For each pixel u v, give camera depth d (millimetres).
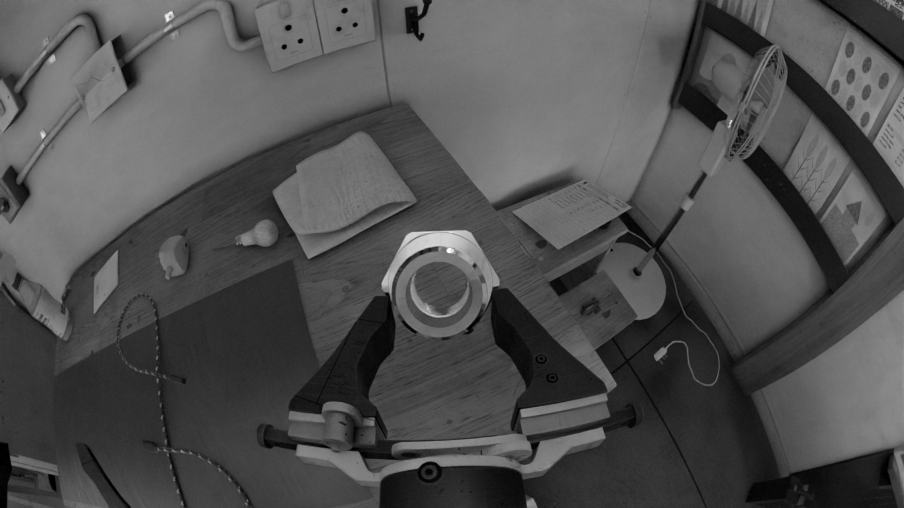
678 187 1144
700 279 1157
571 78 699
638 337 1127
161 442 202
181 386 252
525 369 154
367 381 155
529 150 849
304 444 111
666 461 793
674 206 1204
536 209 905
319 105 503
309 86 465
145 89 284
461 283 336
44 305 181
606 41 634
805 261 547
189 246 374
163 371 259
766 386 755
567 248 842
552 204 907
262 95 432
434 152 462
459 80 591
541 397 122
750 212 795
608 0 527
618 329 927
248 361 280
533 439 113
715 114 768
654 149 1194
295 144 496
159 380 245
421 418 256
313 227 345
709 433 811
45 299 187
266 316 312
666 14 599
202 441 218
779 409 640
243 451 221
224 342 291
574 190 940
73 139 213
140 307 309
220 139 443
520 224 894
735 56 573
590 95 774
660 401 953
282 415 250
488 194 918
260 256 361
